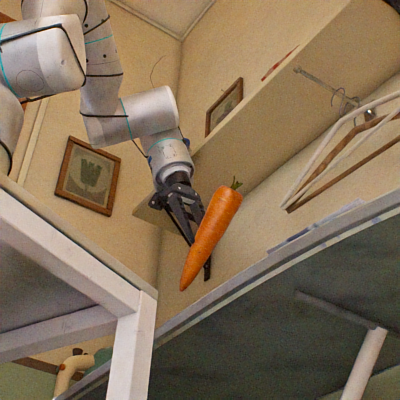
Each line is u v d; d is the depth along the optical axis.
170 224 1.779
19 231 0.663
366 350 0.829
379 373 0.981
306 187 1.266
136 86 2.356
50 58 0.944
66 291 0.826
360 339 0.894
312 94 1.369
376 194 1.216
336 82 1.339
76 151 2.016
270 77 1.347
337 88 1.352
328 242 0.708
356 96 1.303
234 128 1.465
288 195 1.320
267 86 1.359
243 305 0.836
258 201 1.593
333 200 1.326
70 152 1.989
